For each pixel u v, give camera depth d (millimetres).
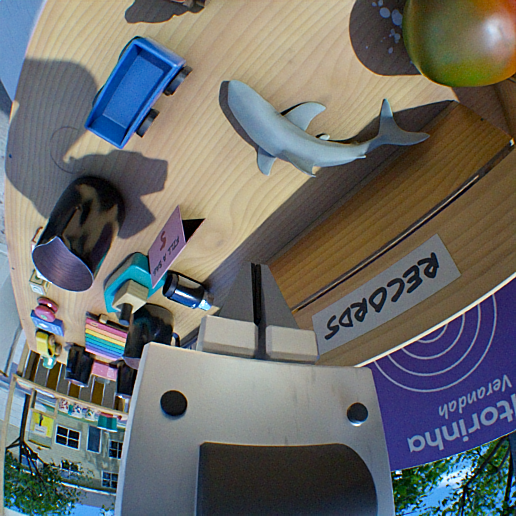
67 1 113
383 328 202
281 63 197
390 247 367
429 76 148
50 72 164
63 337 605
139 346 410
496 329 219
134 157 258
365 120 238
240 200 312
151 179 281
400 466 248
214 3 149
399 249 219
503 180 146
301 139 221
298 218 336
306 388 63
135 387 52
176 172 278
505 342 204
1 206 1056
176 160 267
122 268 371
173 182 287
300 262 328
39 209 290
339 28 168
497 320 220
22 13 129
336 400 62
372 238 250
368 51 182
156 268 335
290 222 341
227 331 78
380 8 146
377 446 53
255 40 179
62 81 176
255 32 173
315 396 62
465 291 154
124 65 155
